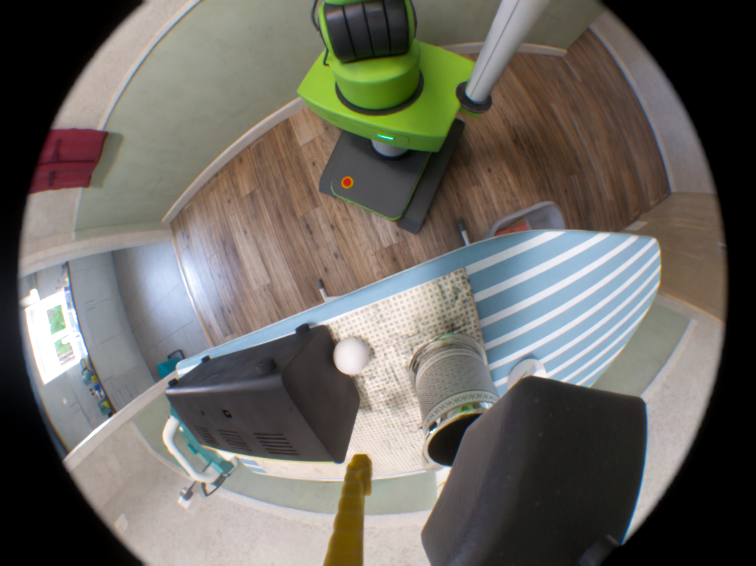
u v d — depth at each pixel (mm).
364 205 838
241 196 1137
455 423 216
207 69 403
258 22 319
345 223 1100
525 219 959
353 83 288
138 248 1389
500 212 984
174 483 362
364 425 300
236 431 181
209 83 479
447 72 334
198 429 206
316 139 1021
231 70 487
